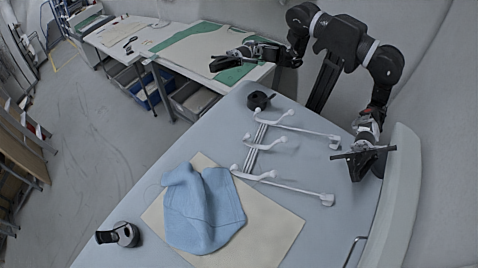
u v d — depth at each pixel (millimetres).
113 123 1647
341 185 487
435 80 421
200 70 866
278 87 1415
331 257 377
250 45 565
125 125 1640
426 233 233
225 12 1135
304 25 483
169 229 391
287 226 421
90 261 313
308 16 450
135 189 451
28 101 1700
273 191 474
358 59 428
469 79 213
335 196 469
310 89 1242
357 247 386
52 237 910
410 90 646
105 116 1694
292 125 593
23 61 1576
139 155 1477
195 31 1129
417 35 517
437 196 257
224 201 445
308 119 612
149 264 346
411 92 629
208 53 956
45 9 2153
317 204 457
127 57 1070
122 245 331
